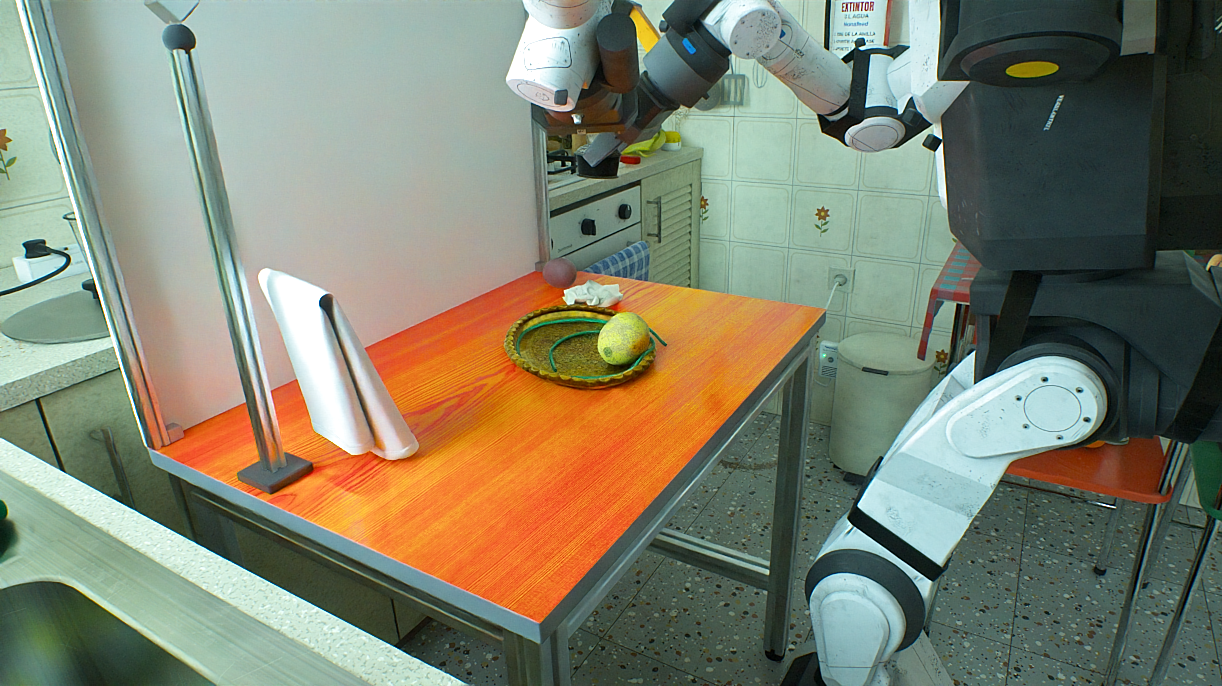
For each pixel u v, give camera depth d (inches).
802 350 49.91
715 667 61.66
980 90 23.10
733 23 32.73
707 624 66.26
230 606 18.92
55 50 28.85
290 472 32.57
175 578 19.97
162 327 35.53
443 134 49.60
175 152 34.55
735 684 59.95
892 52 39.17
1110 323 25.34
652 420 37.11
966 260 65.96
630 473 32.68
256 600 19.29
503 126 54.76
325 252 43.08
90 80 30.84
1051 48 16.66
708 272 100.16
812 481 86.92
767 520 80.23
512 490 31.69
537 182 59.13
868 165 84.87
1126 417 26.31
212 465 34.17
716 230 97.42
